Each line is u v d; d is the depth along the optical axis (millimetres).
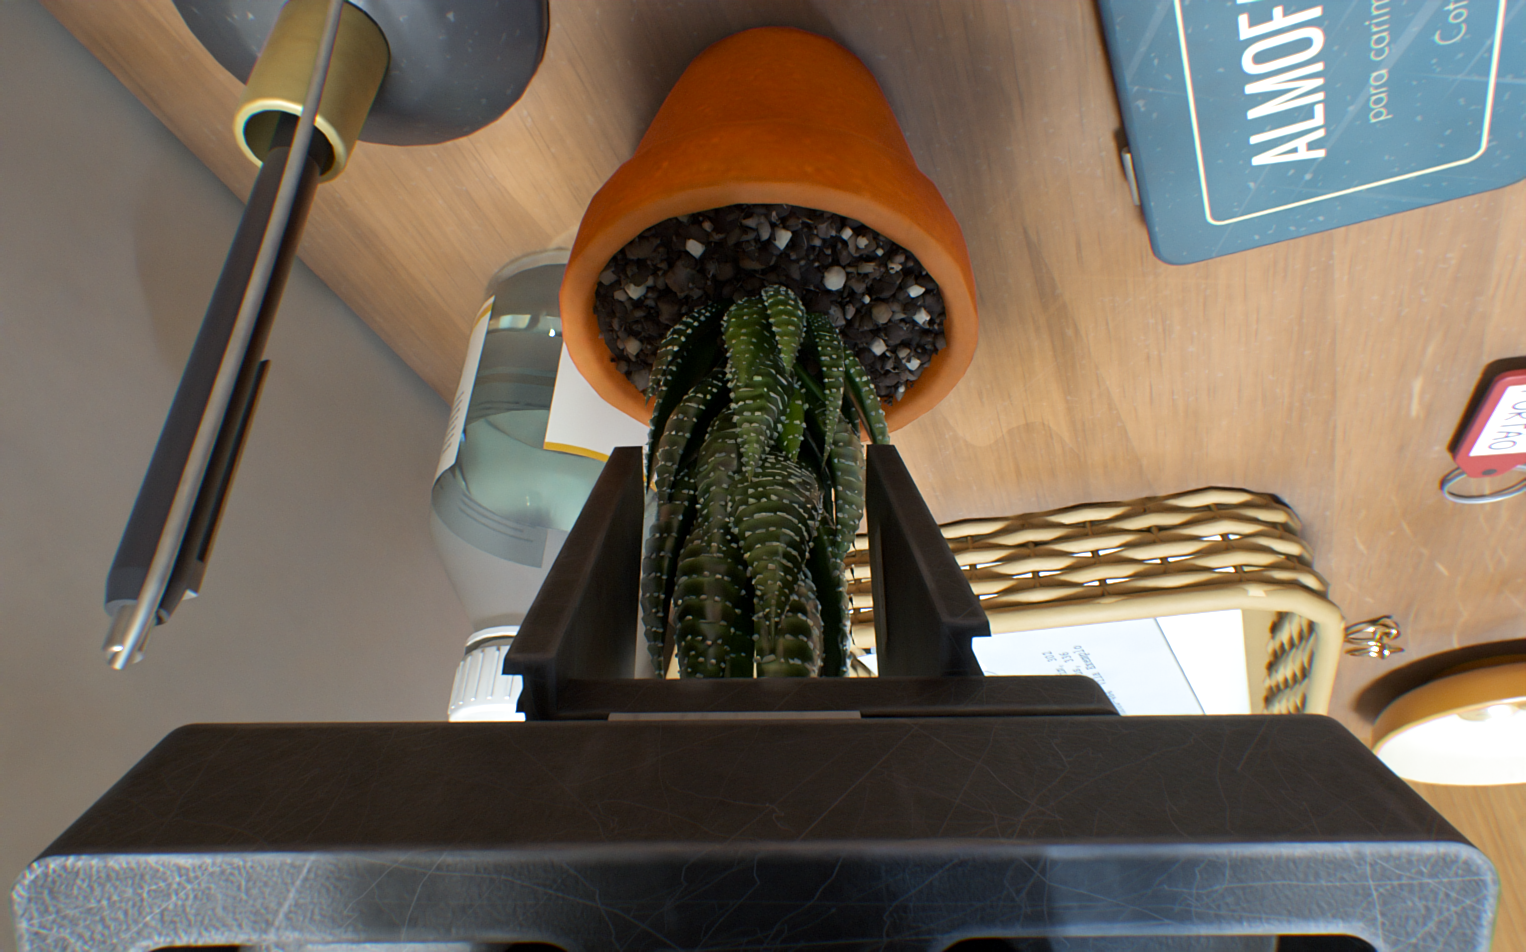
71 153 231
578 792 78
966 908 73
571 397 251
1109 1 197
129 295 239
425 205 269
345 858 72
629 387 223
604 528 132
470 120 235
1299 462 347
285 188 167
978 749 84
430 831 74
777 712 98
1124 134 243
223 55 223
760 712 98
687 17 222
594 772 81
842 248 187
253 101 183
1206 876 73
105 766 214
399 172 260
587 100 241
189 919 72
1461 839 73
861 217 178
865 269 191
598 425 249
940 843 72
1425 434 332
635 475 163
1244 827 74
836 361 188
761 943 73
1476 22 198
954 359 208
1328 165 226
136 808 77
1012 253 275
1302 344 299
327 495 287
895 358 213
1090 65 228
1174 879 73
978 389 322
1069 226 267
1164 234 244
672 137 188
